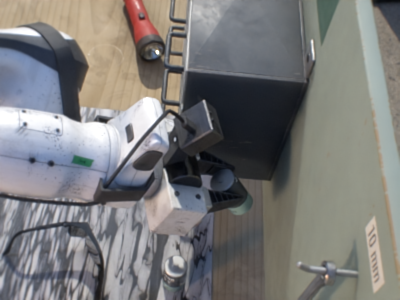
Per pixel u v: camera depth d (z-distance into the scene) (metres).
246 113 0.701
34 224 0.925
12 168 0.551
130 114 0.614
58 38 0.637
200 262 0.917
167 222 0.639
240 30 0.686
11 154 0.547
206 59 0.655
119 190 0.595
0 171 0.549
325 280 0.435
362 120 0.463
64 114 0.652
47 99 0.635
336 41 0.558
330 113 0.556
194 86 0.664
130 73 1.119
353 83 0.495
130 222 0.944
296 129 0.694
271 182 0.820
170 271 0.841
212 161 0.734
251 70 0.653
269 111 0.696
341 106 0.523
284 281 0.684
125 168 0.593
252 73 0.651
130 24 1.191
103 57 1.135
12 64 0.615
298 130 0.683
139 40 1.109
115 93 1.089
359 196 0.454
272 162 0.786
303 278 0.599
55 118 0.587
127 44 1.160
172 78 1.123
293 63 0.665
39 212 0.938
